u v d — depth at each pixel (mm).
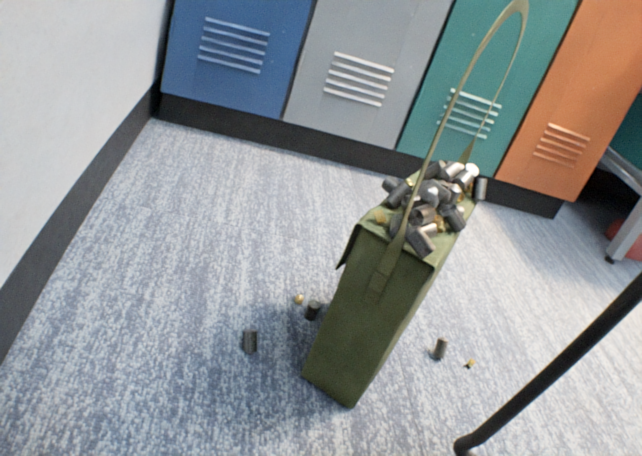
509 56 1082
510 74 1108
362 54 1063
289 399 595
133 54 832
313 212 1004
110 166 858
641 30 1052
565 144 1226
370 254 505
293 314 729
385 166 1274
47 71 475
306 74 1081
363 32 1034
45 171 541
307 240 910
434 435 612
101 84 686
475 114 1163
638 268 1325
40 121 491
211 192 949
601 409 748
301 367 646
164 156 1012
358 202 1104
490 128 1187
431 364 727
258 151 1171
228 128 1182
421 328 793
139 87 954
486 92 1132
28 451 432
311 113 1136
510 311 917
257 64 1059
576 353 425
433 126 1175
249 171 1070
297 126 1193
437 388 687
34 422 460
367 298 525
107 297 639
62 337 560
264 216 934
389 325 526
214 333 649
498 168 1263
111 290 652
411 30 1038
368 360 559
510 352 809
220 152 1106
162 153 1021
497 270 1039
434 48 1082
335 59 1066
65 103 555
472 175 621
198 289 711
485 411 674
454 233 545
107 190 846
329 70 1078
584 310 1011
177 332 629
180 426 517
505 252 1125
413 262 485
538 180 1285
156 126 1122
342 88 1106
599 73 1114
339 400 607
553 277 1096
